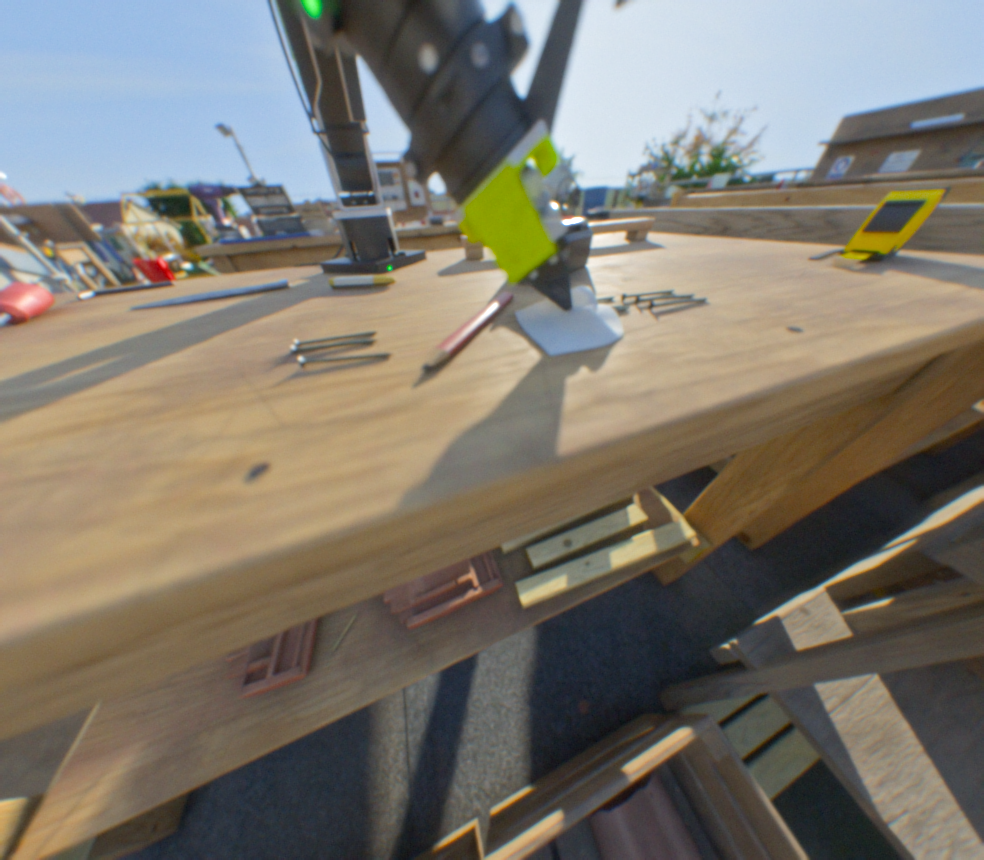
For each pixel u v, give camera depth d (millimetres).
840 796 489
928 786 326
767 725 541
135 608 71
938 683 391
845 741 356
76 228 3452
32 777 555
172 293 393
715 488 542
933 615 284
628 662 645
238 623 134
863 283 239
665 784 504
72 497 97
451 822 491
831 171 3073
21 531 87
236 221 5255
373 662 449
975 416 891
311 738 580
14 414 146
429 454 104
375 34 104
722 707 564
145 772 372
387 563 148
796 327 173
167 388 160
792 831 465
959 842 298
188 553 78
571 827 475
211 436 121
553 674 637
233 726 401
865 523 870
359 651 461
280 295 340
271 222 1392
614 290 268
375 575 152
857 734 360
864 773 336
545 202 159
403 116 125
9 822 345
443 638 469
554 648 673
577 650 668
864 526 863
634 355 158
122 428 130
